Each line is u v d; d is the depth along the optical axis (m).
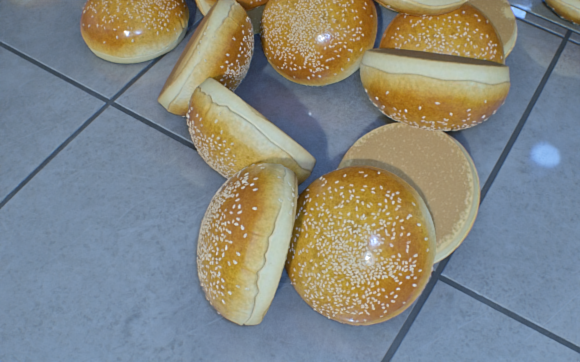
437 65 0.421
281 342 0.456
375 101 0.464
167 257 0.497
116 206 0.525
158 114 0.586
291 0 0.570
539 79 0.618
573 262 0.495
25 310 0.468
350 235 0.417
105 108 0.592
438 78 0.422
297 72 0.581
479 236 0.510
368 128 0.577
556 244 0.505
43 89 0.606
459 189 0.451
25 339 0.454
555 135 0.575
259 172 0.418
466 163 0.454
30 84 0.610
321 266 0.426
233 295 0.398
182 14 0.630
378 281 0.414
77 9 0.678
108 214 0.520
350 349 0.454
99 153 0.558
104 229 0.512
